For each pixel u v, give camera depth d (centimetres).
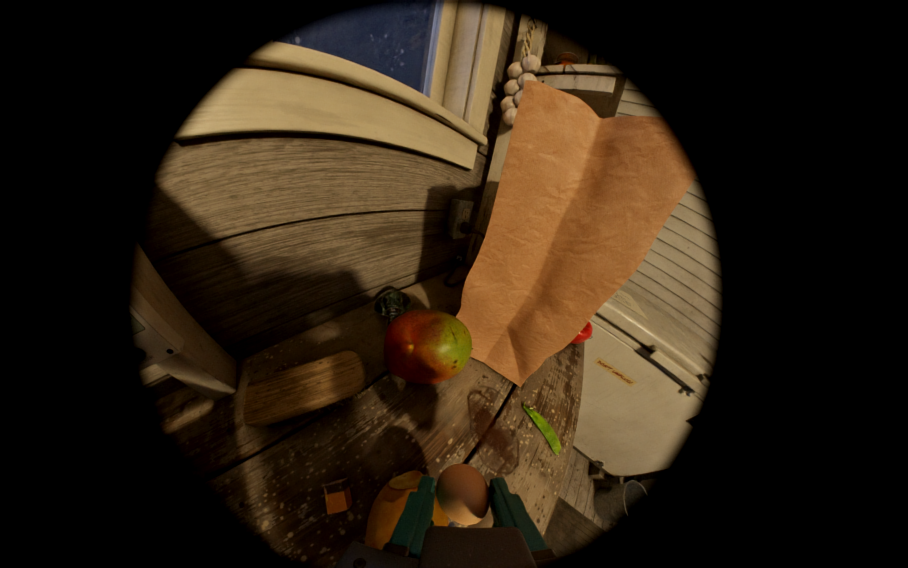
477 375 24.4
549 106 7.6
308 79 9.2
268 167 13.1
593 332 46.7
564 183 10.6
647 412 32.3
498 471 13.6
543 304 16.7
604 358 44.9
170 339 6.6
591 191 9.7
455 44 17.4
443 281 46.3
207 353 12.1
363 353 25.0
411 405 19.6
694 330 38.8
